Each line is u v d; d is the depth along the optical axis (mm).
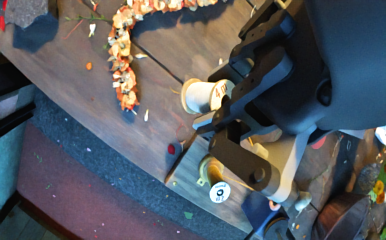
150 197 1201
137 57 269
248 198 358
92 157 1059
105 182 1126
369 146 424
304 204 374
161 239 1341
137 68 276
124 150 314
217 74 165
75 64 258
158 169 334
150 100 295
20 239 871
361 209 431
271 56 82
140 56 269
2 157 741
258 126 112
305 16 79
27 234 941
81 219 1194
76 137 1006
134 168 1120
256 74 93
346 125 57
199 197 343
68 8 229
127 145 312
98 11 240
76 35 245
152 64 278
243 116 109
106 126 296
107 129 298
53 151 1010
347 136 389
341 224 495
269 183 66
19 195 1064
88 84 271
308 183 409
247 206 352
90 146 1036
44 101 908
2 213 887
